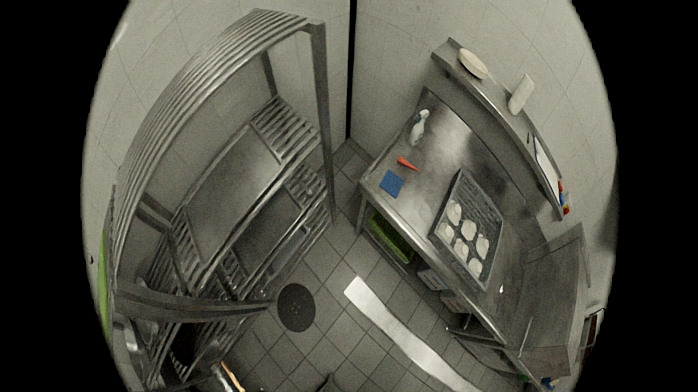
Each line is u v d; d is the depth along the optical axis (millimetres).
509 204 958
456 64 639
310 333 1456
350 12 1001
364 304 1634
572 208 384
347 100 1730
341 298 1596
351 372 1335
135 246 391
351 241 1795
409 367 1350
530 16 231
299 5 701
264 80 860
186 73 341
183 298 436
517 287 831
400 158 1099
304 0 698
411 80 1141
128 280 312
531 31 281
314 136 849
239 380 1150
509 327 728
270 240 1125
